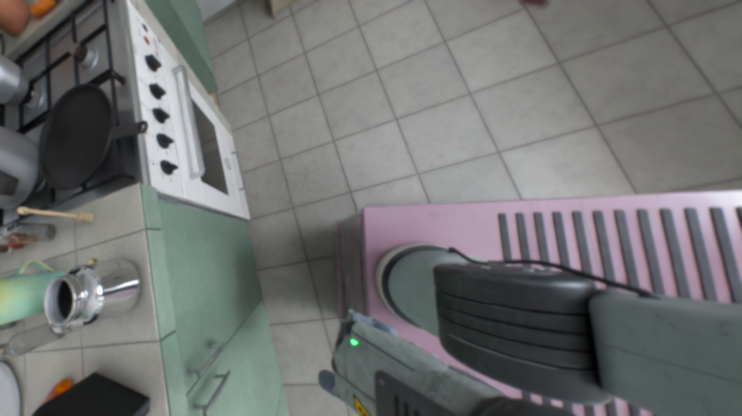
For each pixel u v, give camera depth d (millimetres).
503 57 920
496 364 218
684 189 715
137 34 537
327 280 1066
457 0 1002
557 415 72
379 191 1029
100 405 294
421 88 1014
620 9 812
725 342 136
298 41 1258
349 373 139
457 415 91
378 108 1070
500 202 413
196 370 413
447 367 109
